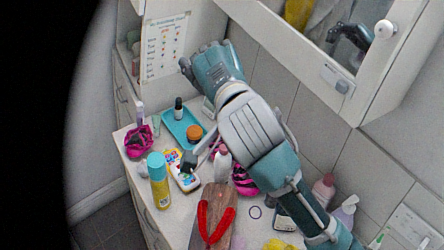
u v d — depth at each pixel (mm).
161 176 567
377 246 810
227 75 390
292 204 407
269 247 746
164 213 634
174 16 641
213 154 806
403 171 782
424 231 814
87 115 771
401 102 722
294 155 400
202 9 721
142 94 695
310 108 836
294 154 401
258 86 900
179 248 608
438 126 706
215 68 388
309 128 866
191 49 786
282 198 400
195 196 725
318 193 858
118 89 761
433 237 809
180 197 693
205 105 902
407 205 819
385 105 647
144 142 653
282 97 869
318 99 811
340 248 451
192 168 348
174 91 824
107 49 725
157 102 776
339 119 806
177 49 731
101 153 944
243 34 851
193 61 385
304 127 873
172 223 634
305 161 925
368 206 880
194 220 635
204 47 407
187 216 675
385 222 877
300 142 904
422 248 793
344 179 880
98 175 973
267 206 838
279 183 379
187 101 903
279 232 816
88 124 797
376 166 812
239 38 865
